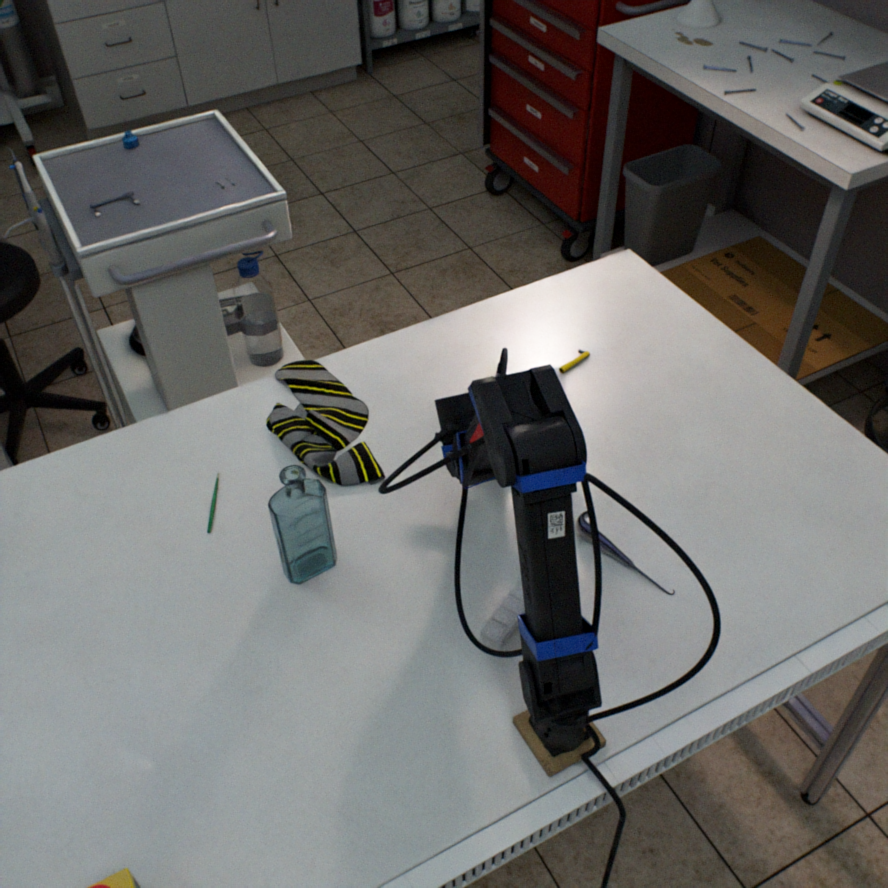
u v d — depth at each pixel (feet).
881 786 6.260
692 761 6.423
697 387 5.012
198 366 6.405
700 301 8.950
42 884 3.287
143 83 12.535
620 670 3.818
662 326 5.388
